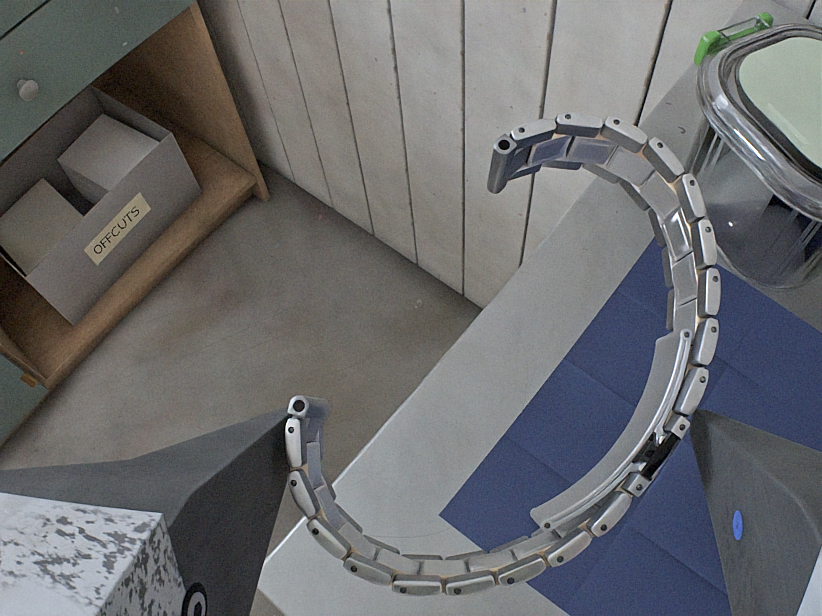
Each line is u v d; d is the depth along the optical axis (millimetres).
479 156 975
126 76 1539
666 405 126
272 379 1342
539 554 124
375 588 308
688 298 136
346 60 1011
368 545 137
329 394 1320
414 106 988
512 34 739
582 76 717
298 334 1383
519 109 834
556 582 303
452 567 132
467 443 337
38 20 813
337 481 333
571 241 386
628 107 705
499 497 323
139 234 1344
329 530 123
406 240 1373
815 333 349
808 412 329
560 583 303
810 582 75
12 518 80
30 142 1306
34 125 912
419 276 1425
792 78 306
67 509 82
